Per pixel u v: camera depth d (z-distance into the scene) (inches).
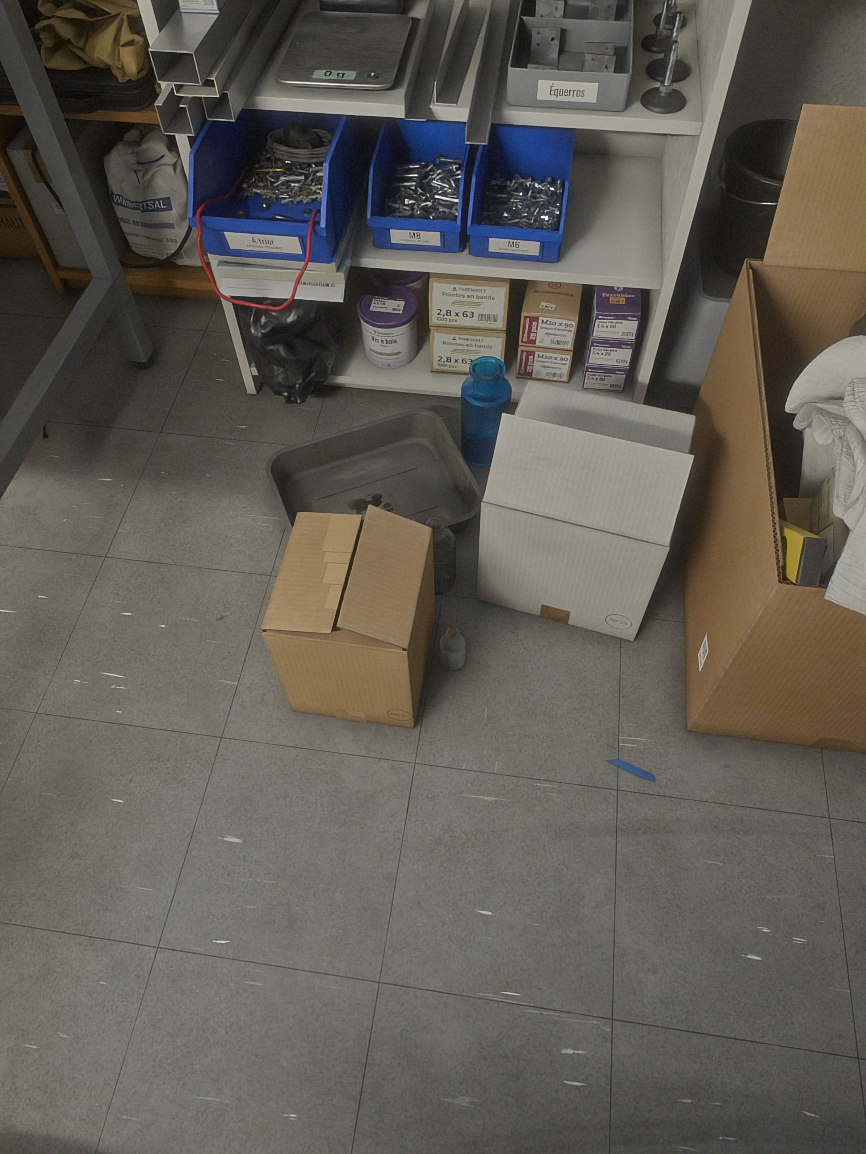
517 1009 40.98
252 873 44.82
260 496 59.37
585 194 56.97
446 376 61.81
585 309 65.74
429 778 47.59
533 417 48.73
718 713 46.24
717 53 41.43
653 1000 41.10
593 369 58.99
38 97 48.85
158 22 42.95
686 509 55.98
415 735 49.07
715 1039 40.12
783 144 56.24
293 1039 40.42
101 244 57.38
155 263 67.95
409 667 42.72
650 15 50.29
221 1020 40.93
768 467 38.83
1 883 44.76
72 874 44.96
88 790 47.55
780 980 41.49
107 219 68.22
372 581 42.13
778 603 36.44
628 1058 39.74
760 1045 39.94
